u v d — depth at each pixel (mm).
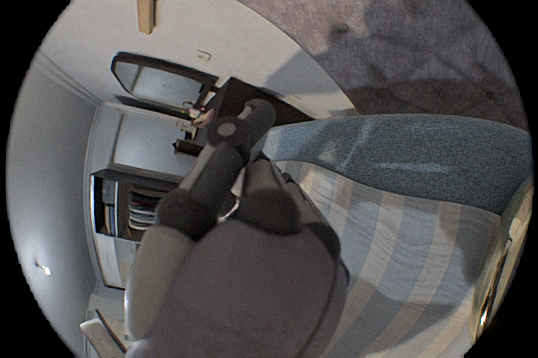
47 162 491
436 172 52
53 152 587
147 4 201
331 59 288
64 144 795
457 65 94
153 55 589
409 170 66
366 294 67
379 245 70
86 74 578
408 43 145
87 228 1512
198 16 355
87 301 825
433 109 236
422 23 87
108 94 1181
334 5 151
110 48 404
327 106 943
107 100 1427
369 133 89
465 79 101
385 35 162
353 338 59
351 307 71
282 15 210
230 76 830
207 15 355
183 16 343
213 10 332
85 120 1187
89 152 1505
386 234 69
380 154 81
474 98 107
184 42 512
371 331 53
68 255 769
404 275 53
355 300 71
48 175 525
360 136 94
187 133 1550
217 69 762
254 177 51
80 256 1110
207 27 423
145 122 3163
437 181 51
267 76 769
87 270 1220
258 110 56
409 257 54
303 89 821
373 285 66
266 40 486
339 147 107
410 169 65
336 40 235
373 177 84
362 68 269
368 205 81
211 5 307
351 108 859
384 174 78
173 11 304
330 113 1033
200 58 641
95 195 1416
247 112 57
